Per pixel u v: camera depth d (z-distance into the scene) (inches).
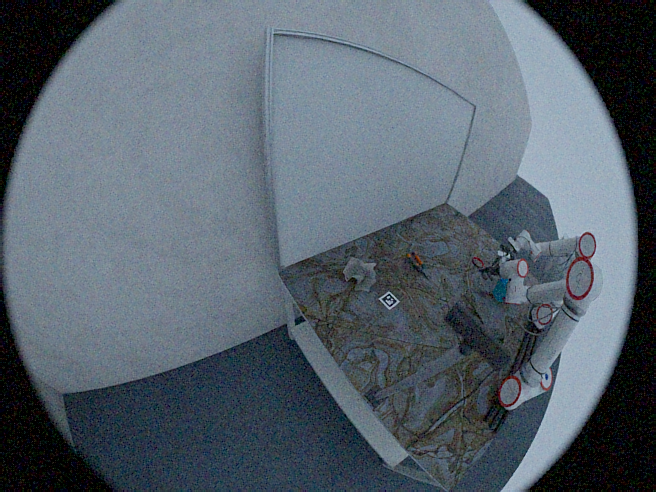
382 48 22.37
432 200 55.03
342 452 32.44
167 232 24.54
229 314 43.30
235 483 21.90
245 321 48.39
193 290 33.42
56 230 10.39
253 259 37.72
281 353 53.11
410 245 44.02
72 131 7.12
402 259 40.59
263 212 32.77
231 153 23.85
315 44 15.67
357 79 21.33
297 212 31.24
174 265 28.19
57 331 12.75
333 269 37.75
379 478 25.38
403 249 42.88
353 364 25.04
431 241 45.66
